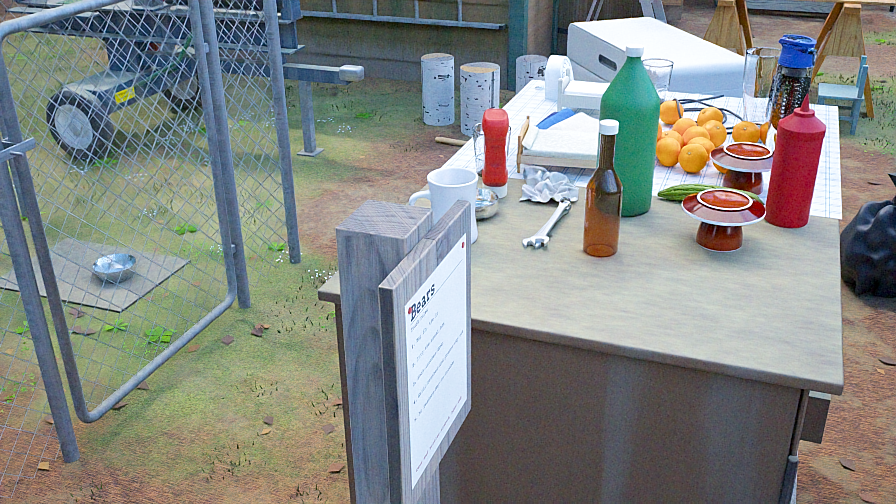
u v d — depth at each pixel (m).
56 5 5.085
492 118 1.696
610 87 1.615
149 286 3.617
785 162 1.583
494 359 1.406
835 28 5.272
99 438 2.768
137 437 2.770
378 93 6.004
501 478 1.507
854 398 2.901
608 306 1.388
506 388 1.422
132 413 2.880
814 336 1.304
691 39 3.581
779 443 1.290
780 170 1.596
